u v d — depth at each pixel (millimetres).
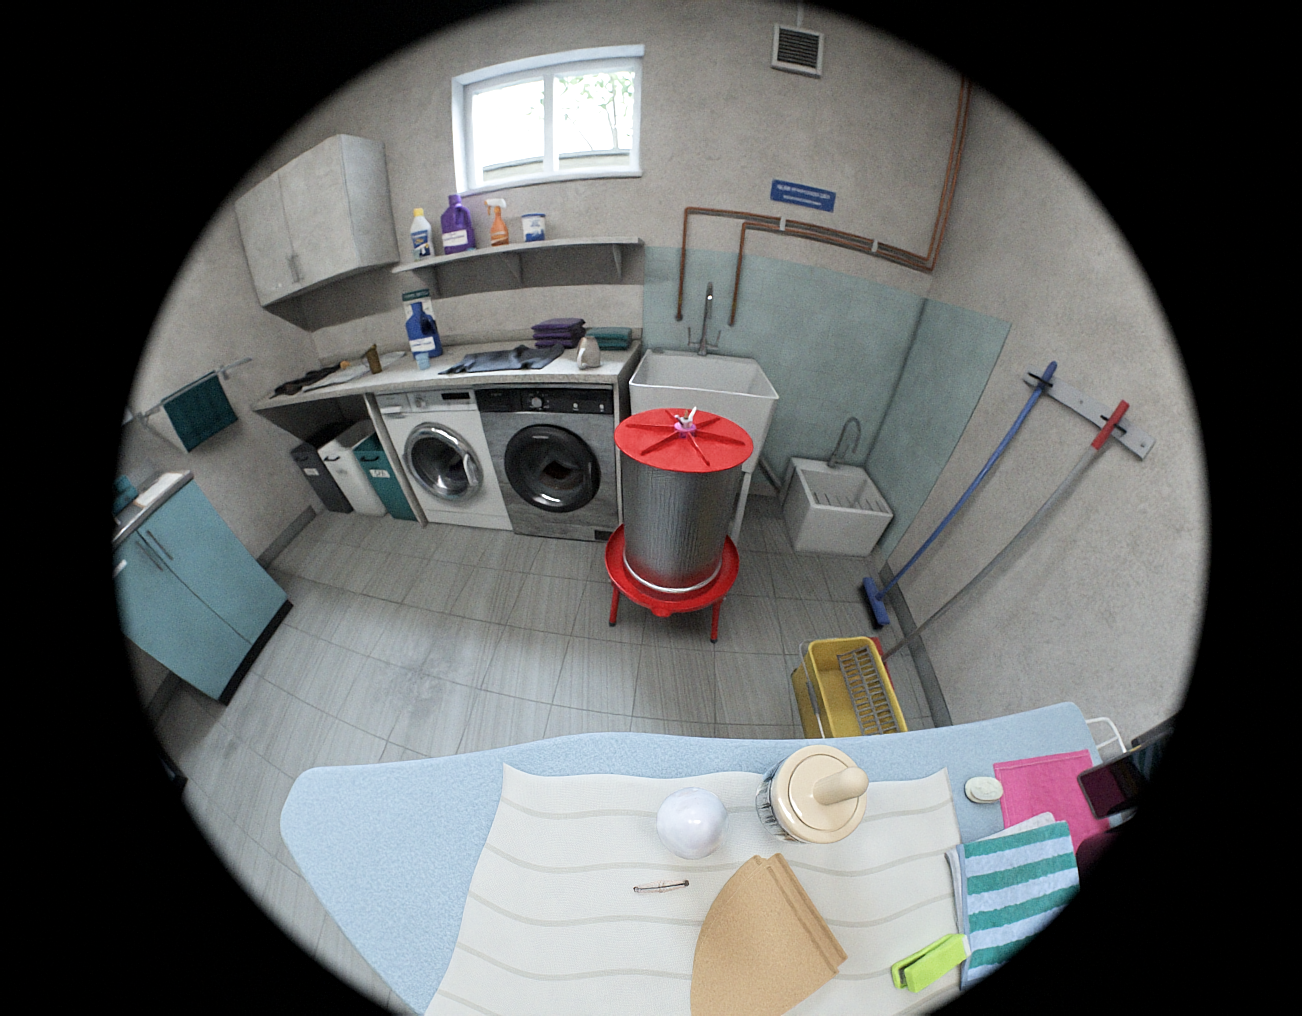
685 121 864
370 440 1580
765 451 1934
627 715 1122
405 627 1290
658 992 142
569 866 220
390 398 1249
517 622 1376
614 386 1155
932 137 703
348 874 167
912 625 1330
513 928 172
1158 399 319
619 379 1137
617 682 1215
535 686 1174
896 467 1568
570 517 1643
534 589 1514
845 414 1711
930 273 1132
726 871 223
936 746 295
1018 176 514
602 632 1373
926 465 1324
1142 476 388
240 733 745
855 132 787
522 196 1095
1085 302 465
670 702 1167
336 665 1093
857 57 542
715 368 1517
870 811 253
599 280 1376
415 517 1782
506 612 1409
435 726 1004
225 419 978
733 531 1627
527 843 231
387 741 925
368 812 218
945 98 554
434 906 171
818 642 1096
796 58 603
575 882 210
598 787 277
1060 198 406
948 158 745
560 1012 122
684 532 983
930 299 1182
